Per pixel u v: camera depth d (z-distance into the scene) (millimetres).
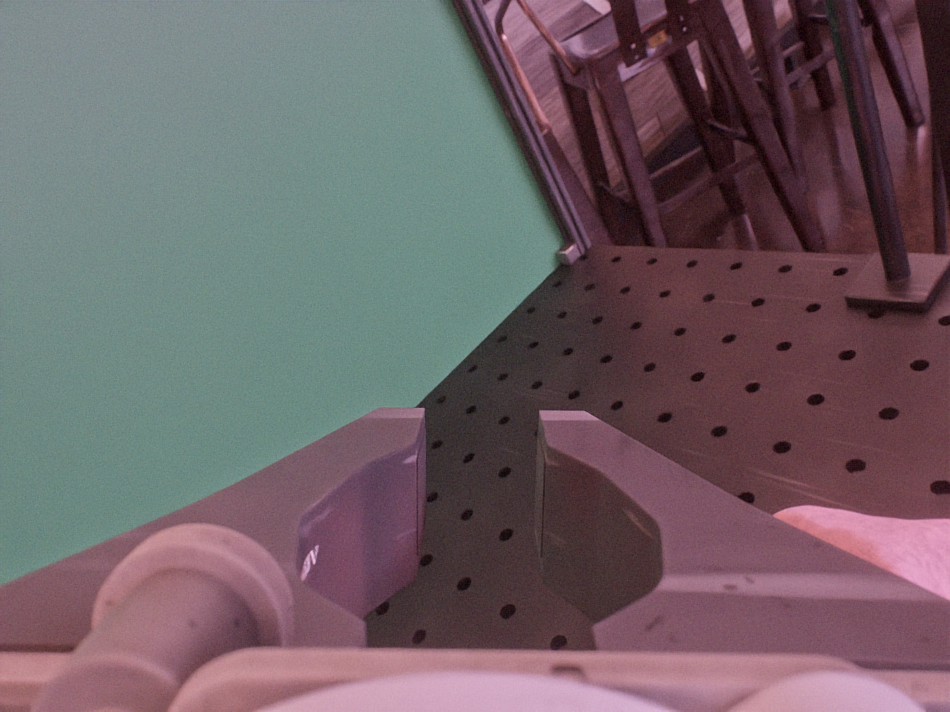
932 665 68
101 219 588
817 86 2562
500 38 1545
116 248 598
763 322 643
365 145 720
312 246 701
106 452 615
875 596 79
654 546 97
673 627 73
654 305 740
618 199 2033
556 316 810
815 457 509
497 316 851
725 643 71
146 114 598
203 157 629
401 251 761
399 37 726
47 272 571
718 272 733
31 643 69
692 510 100
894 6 3027
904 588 81
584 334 757
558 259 897
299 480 108
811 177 2306
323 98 687
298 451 120
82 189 578
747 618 75
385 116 729
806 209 1921
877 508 458
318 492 104
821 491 486
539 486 136
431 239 781
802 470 505
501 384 756
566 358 739
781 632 72
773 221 2213
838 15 484
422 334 791
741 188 2454
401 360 779
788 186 1887
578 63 1768
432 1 743
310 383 719
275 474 110
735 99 1791
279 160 670
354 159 715
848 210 2082
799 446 522
